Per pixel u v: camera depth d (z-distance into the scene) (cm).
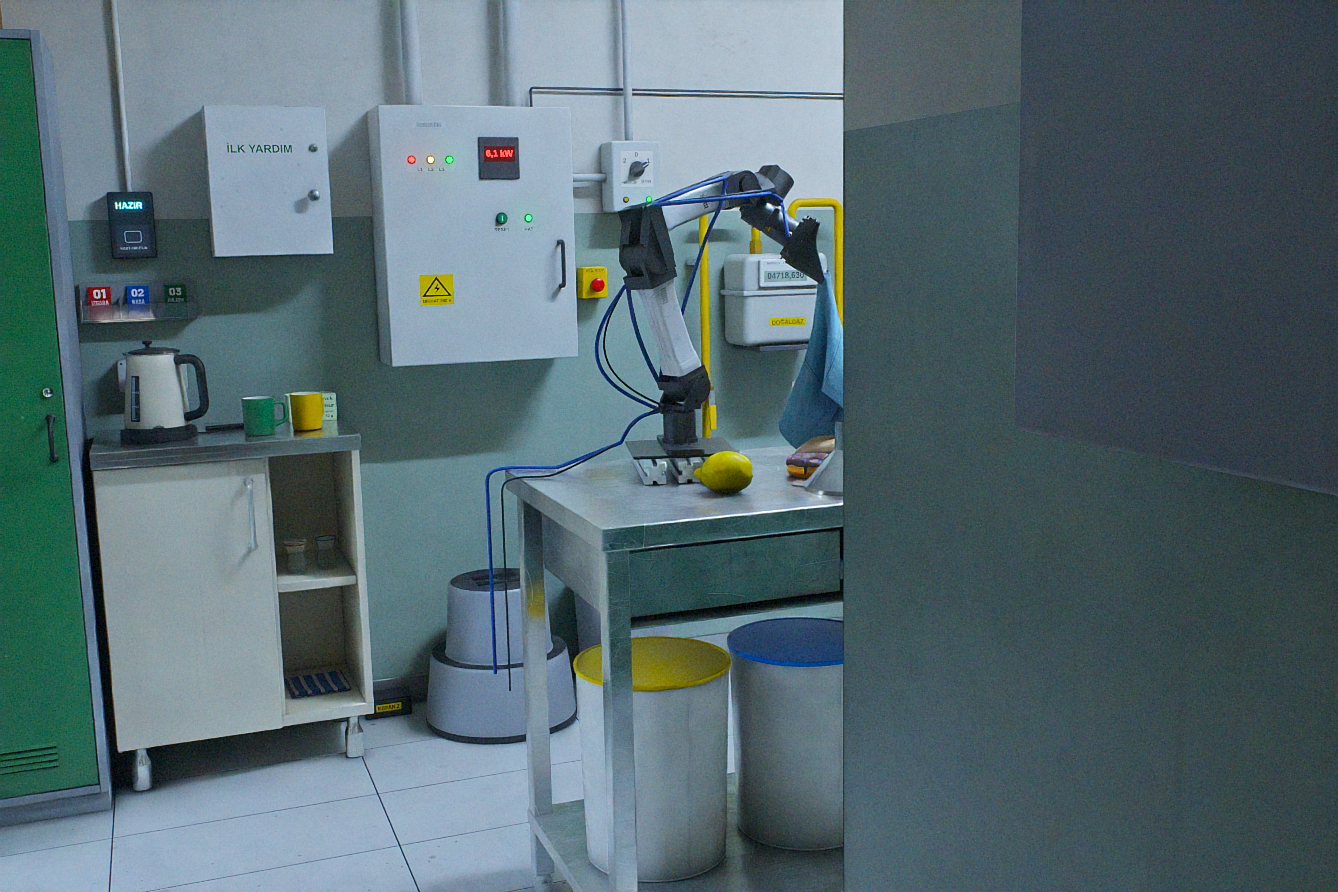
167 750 353.2
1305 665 63.5
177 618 320.1
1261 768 66.6
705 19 389.9
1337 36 48.0
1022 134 65.5
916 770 98.2
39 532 301.4
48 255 294.2
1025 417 67.0
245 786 328.5
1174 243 56.4
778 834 249.1
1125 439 60.2
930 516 93.8
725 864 243.7
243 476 321.0
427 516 380.6
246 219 339.2
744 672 248.2
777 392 415.5
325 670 369.5
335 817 309.5
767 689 244.6
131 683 318.4
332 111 355.8
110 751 331.0
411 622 383.3
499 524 388.7
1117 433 60.7
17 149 289.1
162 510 315.4
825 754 244.9
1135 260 58.7
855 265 101.0
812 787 245.8
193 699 324.1
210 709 325.9
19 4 325.8
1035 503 82.3
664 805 234.6
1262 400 52.5
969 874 92.6
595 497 229.8
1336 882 62.8
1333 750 62.3
